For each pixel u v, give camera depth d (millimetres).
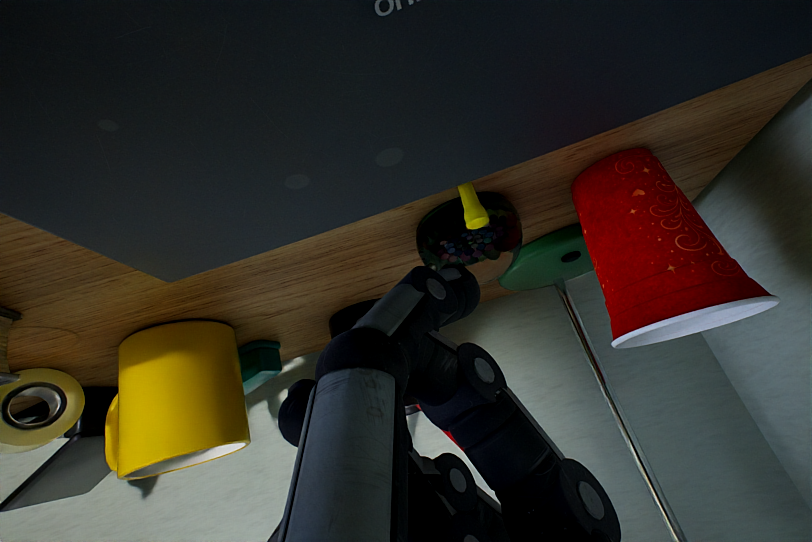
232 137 169
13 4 120
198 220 209
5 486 558
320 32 141
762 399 452
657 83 208
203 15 130
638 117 227
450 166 220
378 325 101
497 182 298
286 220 226
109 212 192
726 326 463
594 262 309
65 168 167
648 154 305
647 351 506
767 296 258
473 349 118
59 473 454
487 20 153
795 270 368
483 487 485
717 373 492
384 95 169
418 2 141
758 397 456
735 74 218
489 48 163
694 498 461
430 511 127
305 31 140
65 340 350
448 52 160
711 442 473
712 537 451
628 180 295
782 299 388
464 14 149
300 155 186
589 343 449
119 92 145
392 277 399
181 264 240
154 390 343
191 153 172
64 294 293
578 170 313
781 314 394
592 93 201
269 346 464
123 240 210
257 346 454
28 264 258
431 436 507
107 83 141
